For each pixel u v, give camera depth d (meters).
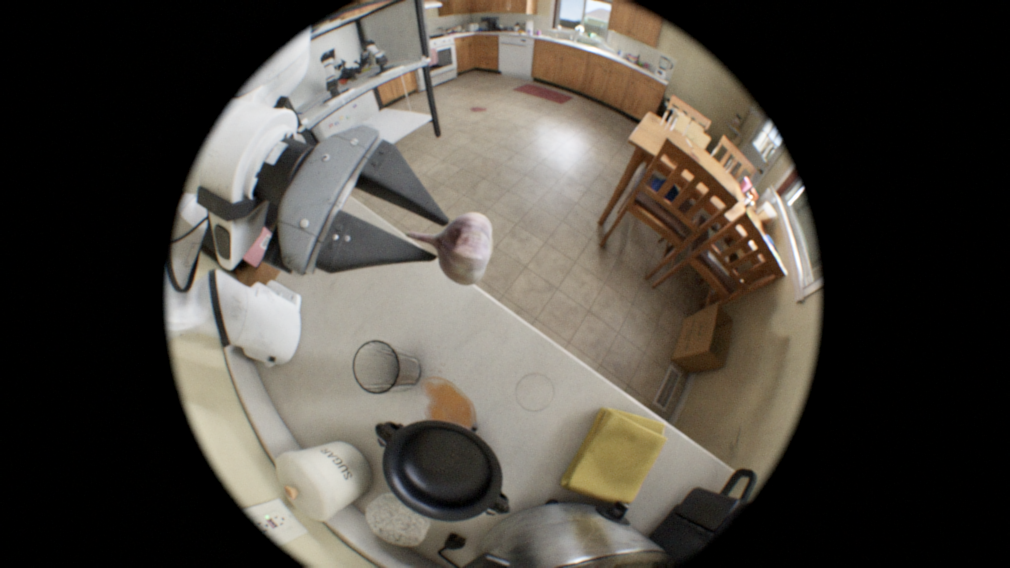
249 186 0.075
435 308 0.376
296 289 0.390
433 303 0.379
